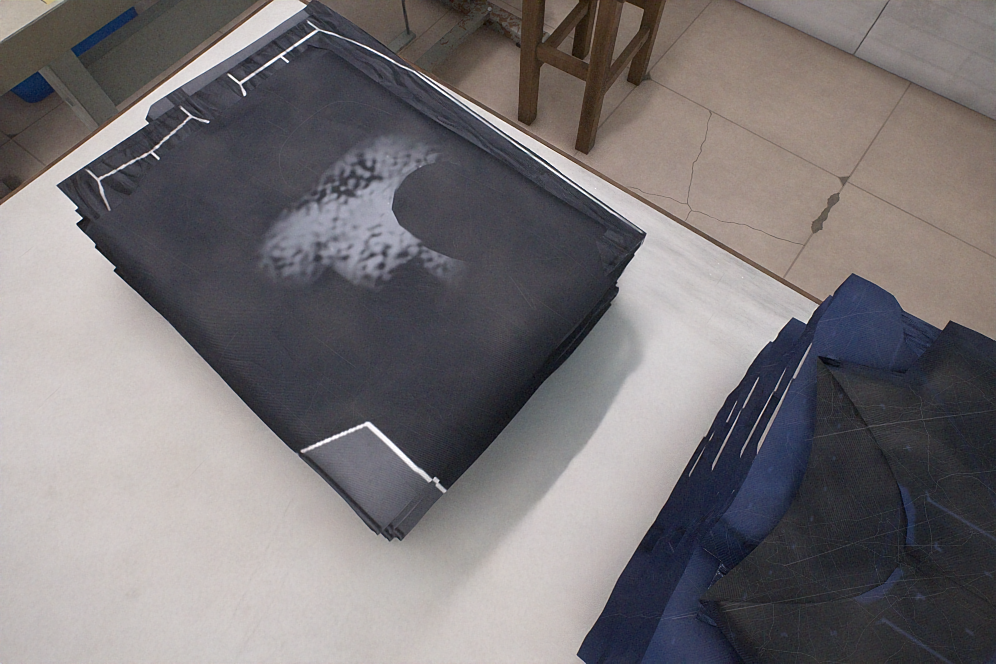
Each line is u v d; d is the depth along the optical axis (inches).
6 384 19.64
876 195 56.33
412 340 15.74
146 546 17.63
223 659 16.46
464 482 18.38
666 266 21.48
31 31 23.68
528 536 17.75
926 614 11.15
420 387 15.22
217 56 25.56
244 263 16.55
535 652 16.53
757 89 61.65
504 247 16.77
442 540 17.70
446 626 16.79
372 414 14.91
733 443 15.33
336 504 18.11
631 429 19.06
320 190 17.61
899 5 57.58
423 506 16.31
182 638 16.67
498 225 17.04
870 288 13.85
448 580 17.26
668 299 20.94
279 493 18.24
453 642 16.63
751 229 54.79
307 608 16.97
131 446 18.82
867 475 12.16
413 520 16.16
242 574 17.32
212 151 18.23
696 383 19.69
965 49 56.97
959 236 54.51
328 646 16.58
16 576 17.31
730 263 21.53
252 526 17.85
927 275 52.88
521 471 18.52
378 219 17.14
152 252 16.85
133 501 18.14
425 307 16.10
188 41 41.92
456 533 17.78
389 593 17.12
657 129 59.52
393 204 17.35
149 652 16.53
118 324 20.51
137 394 19.50
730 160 57.97
